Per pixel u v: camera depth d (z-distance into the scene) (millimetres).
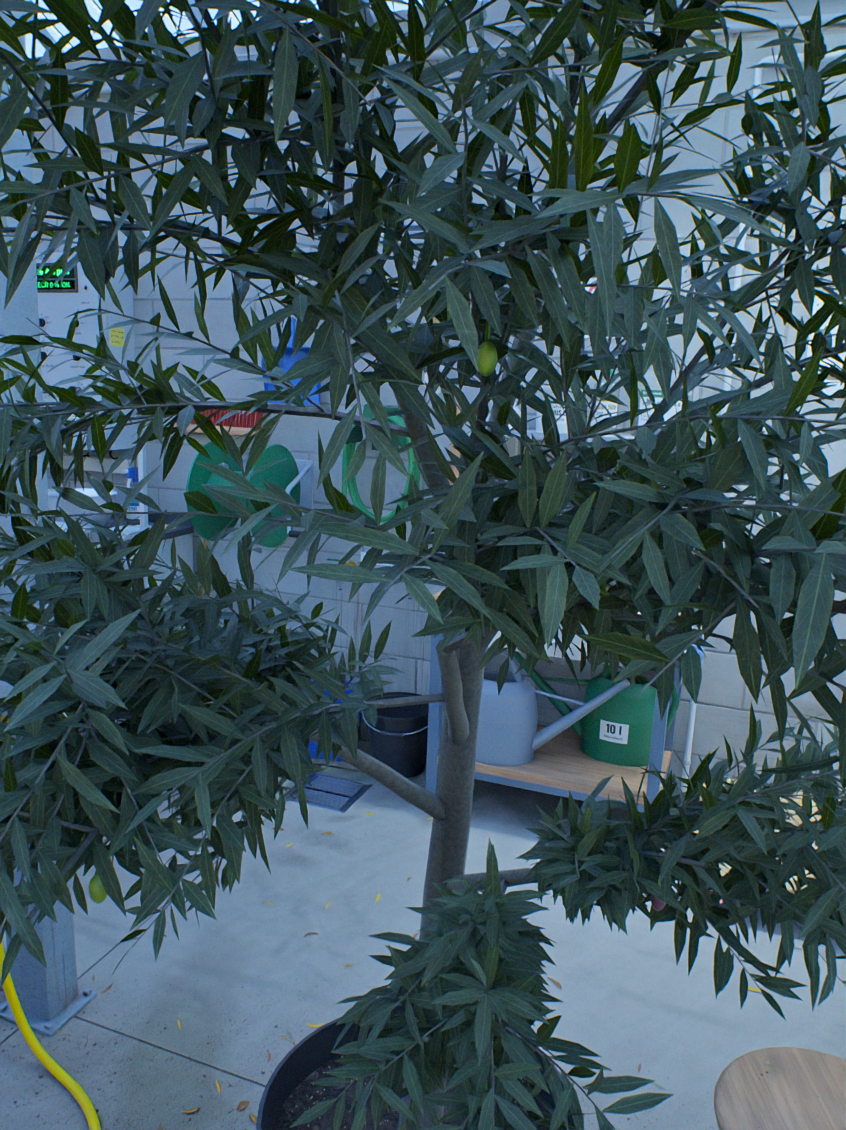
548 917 2598
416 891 2707
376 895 2679
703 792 749
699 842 786
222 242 671
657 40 690
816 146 644
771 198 715
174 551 1087
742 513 701
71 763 621
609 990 2293
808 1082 1354
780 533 451
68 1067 1977
